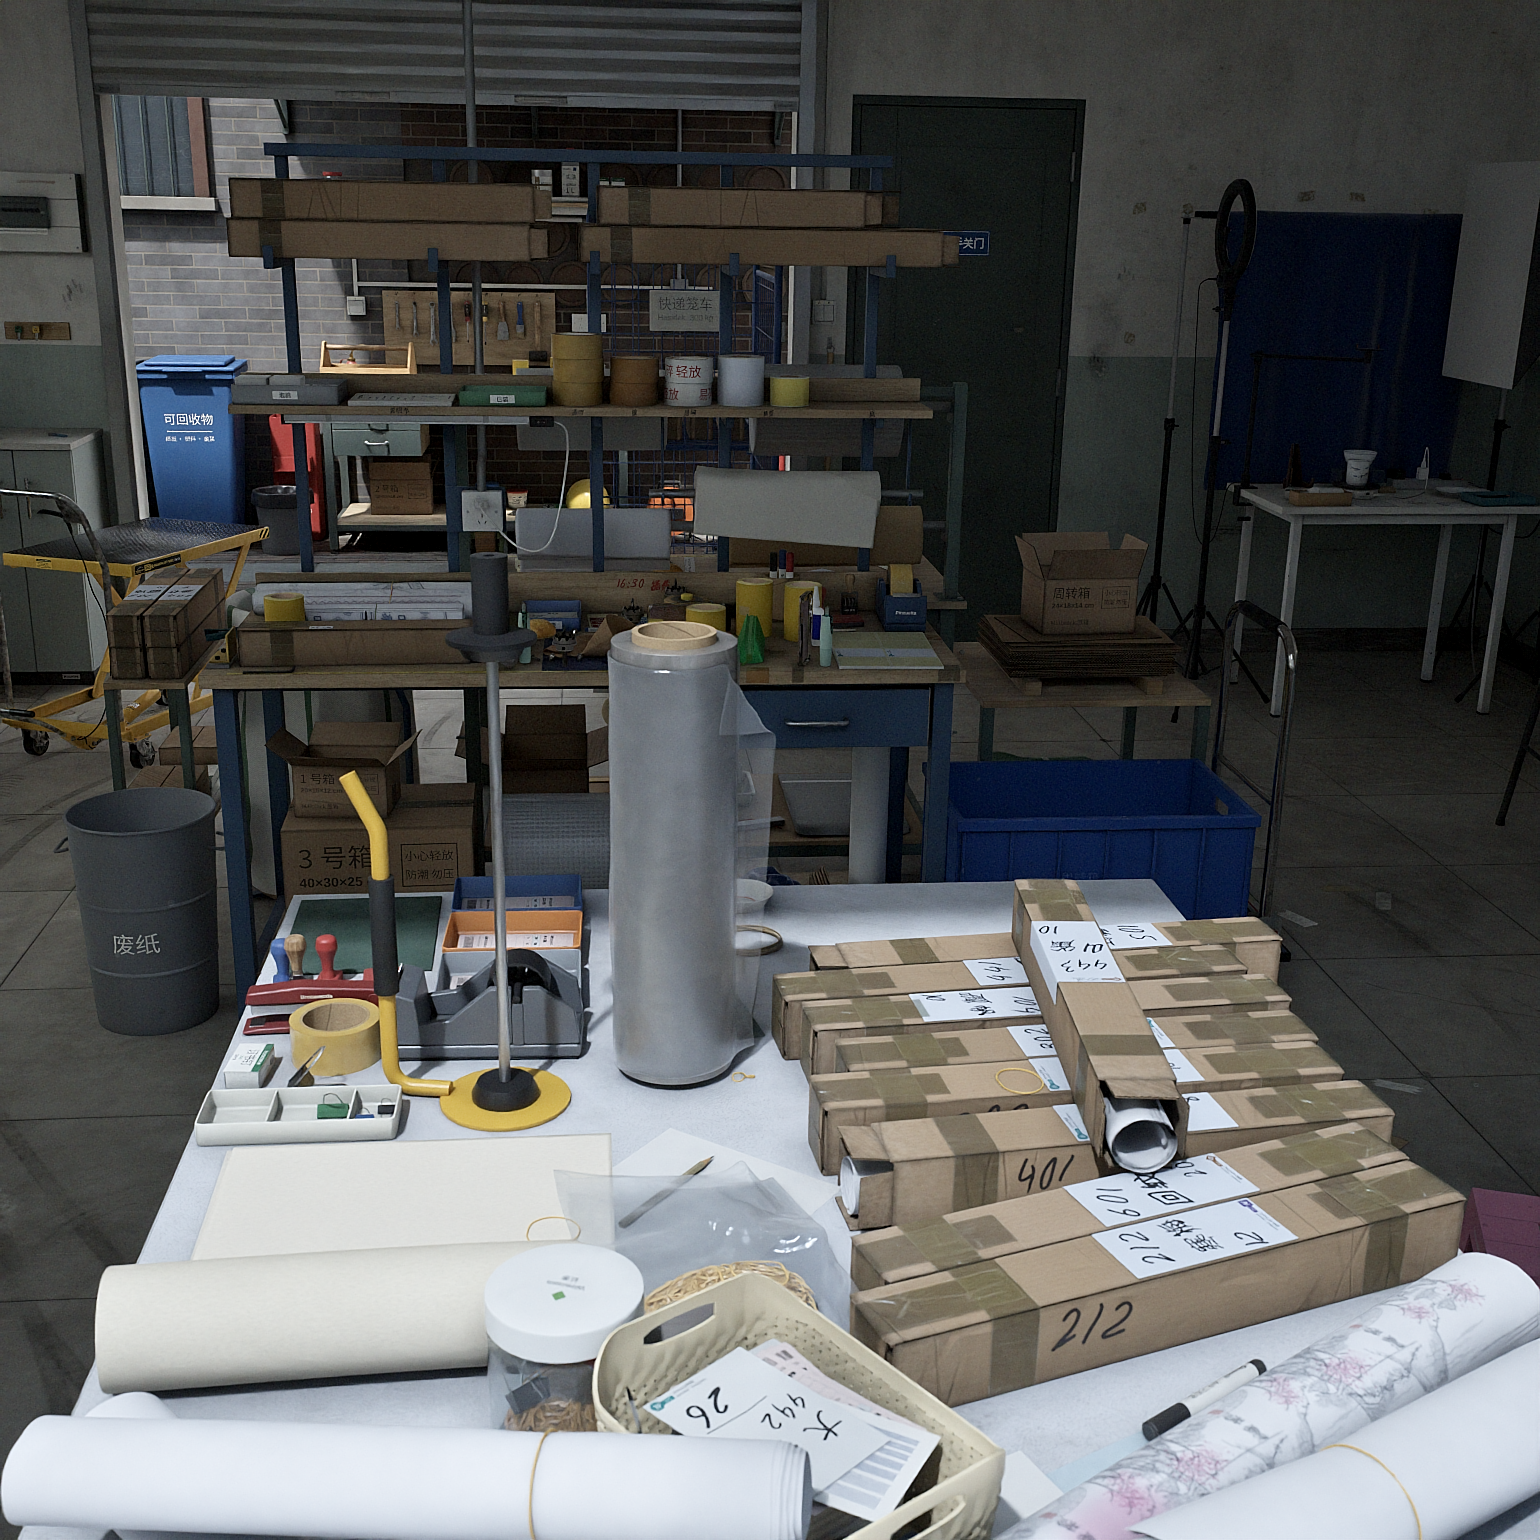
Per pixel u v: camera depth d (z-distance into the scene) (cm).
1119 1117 165.3
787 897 250.2
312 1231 166.9
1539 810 532.5
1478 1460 125.9
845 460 679.5
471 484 934.6
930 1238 154.8
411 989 200.9
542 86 621.9
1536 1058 376.3
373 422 370.3
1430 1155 336.8
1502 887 471.2
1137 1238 155.2
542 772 431.2
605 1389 131.1
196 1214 170.4
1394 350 651.3
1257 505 638.5
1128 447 687.0
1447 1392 133.6
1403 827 515.8
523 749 459.7
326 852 379.2
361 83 616.1
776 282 551.6
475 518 391.3
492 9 612.5
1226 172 659.2
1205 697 433.5
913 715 362.0
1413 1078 366.6
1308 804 534.2
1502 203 591.0
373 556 877.0
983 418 679.6
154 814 387.9
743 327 923.2
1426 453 666.3
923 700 361.3
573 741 460.3
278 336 903.3
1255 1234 156.1
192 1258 162.6
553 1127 187.3
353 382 382.6
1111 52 642.7
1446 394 659.5
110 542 559.5
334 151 368.4
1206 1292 152.6
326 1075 197.3
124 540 563.3
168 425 857.0
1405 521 608.3
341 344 907.3
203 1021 381.8
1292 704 376.3
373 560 867.7
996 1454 119.2
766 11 620.8
